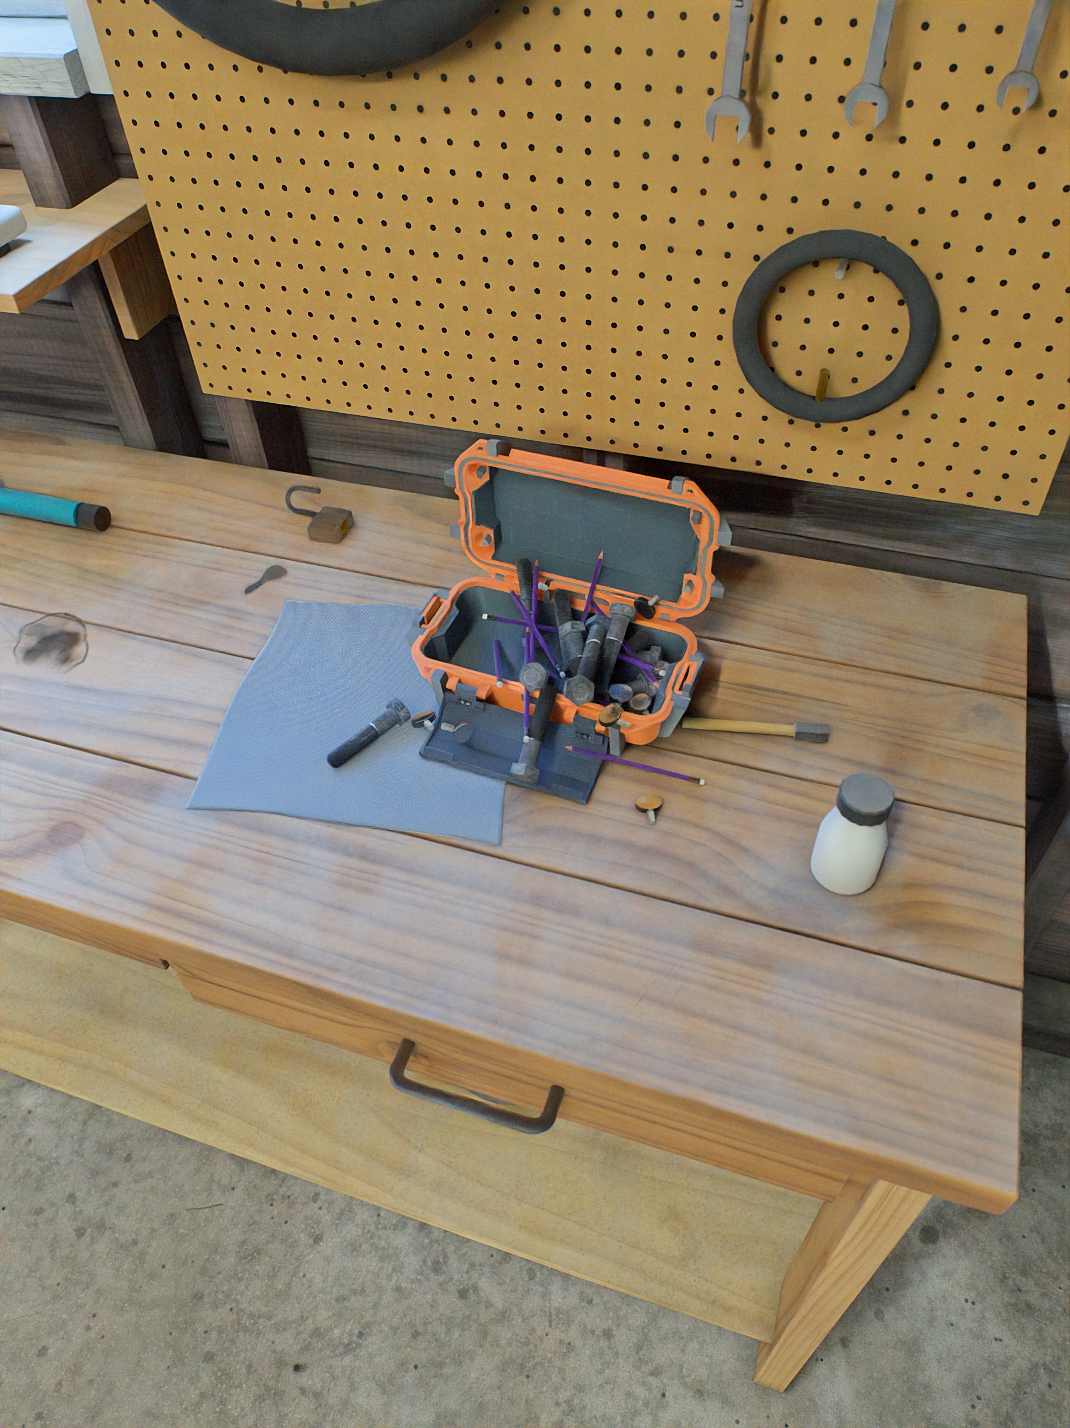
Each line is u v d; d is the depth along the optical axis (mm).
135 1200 1530
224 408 1217
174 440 1337
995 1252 1430
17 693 1001
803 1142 687
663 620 1032
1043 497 947
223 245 1038
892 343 891
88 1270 1465
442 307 1009
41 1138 1600
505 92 846
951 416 920
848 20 734
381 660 1009
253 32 816
